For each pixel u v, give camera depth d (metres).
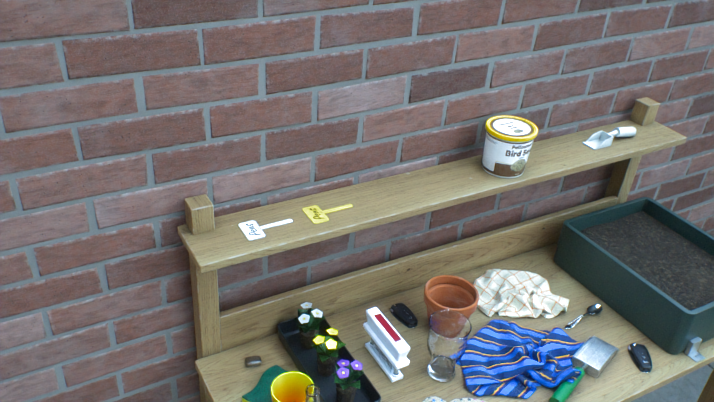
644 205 1.936
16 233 1.206
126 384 1.513
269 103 1.317
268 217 1.377
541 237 1.893
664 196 2.233
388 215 1.412
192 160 1.299
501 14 1.495
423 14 1.388
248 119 1.312
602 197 2.060
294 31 1.265
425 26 1.406
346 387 1.359
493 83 1.587
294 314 1.564
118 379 1.497
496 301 1.699
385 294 1.690
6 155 1.127
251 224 1.349
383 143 1.518
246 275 1.520
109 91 1.156
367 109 1.444
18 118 1.106
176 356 1.545
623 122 1.864
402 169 1.587
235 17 1.196
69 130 1.157
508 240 1.826
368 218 1.397
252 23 1.218
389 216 1.412
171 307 1.462
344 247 1.630
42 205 1.201
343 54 1.343
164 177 1.288
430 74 1.480
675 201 2.288
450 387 1.464
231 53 1.225
